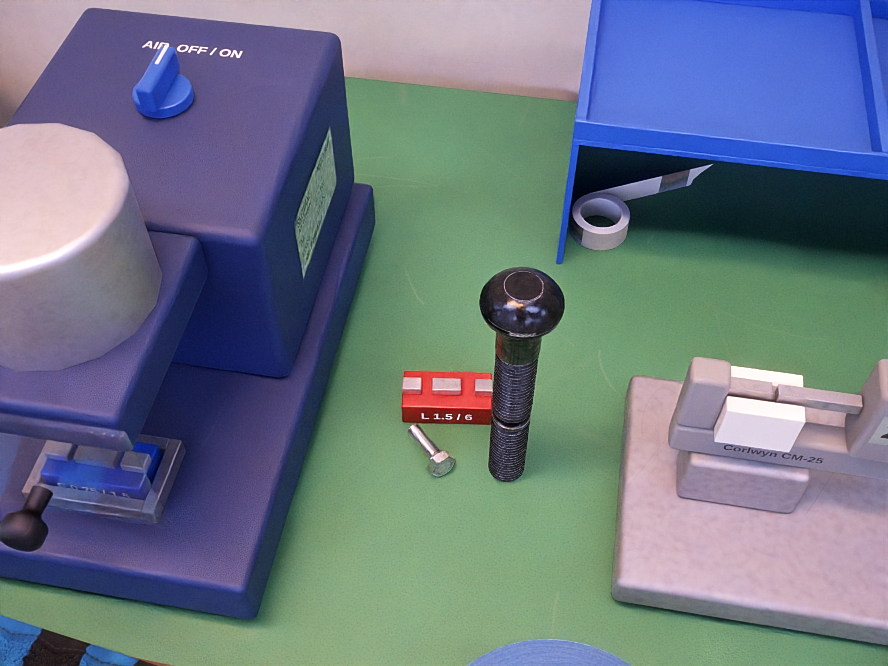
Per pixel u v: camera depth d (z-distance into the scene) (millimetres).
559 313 397
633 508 466
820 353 556
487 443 521
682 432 433
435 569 477
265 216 419
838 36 575
